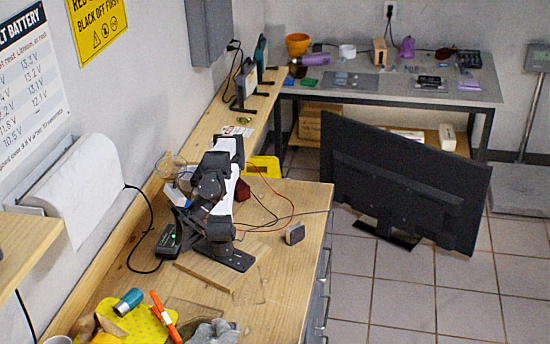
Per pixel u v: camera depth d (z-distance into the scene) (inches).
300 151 153.54
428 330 102.78
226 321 60.59
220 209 65.43
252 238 71.46
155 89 77.92
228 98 103.31
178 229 61.70
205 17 86.49
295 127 145.00
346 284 112.68
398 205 118.61
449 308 106.88
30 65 50.33
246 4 120.19
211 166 60.51
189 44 88.92
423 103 115.25
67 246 59.58
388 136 113.35
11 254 37.64
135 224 73.75
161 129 81.34
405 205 117.40
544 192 130.33
